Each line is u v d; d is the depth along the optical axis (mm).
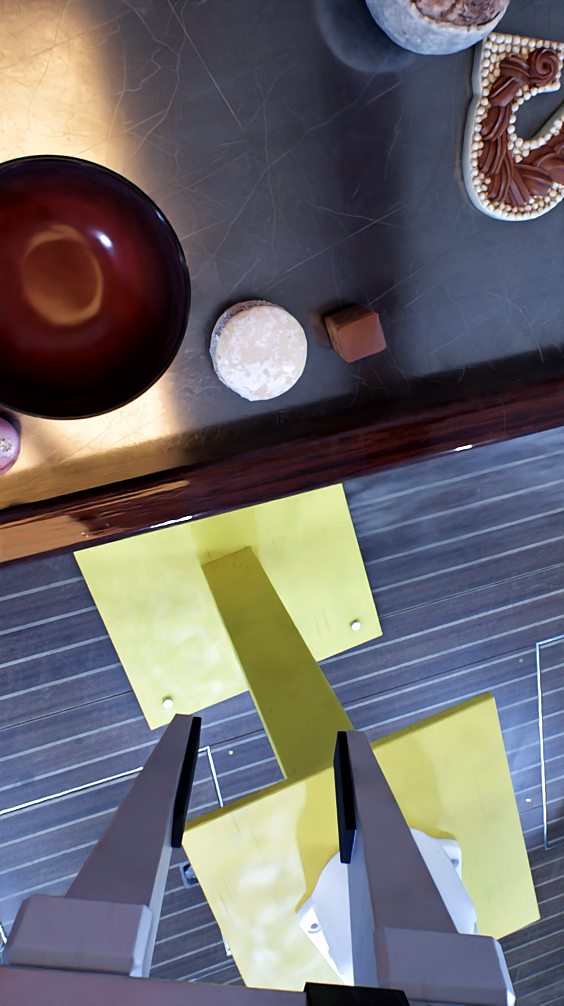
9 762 1563
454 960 119
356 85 458
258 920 847
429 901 134
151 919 121
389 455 498
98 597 1482
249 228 469
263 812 801
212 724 1660
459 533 1668
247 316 460
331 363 510
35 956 113
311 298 492
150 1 417
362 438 489
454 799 865
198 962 1871
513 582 1748
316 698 1091
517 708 1874
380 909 131
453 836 884
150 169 444
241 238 469
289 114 454
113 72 423
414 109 471
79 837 1665
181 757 169
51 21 408
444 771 848
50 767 1591
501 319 532
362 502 1582
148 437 494
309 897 856
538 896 2117
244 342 462
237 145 452
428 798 854
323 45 446
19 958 112
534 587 1768
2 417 467
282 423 514
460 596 1722
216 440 505
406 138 476
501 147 479
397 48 457
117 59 422
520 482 1666
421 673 1763
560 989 2276
